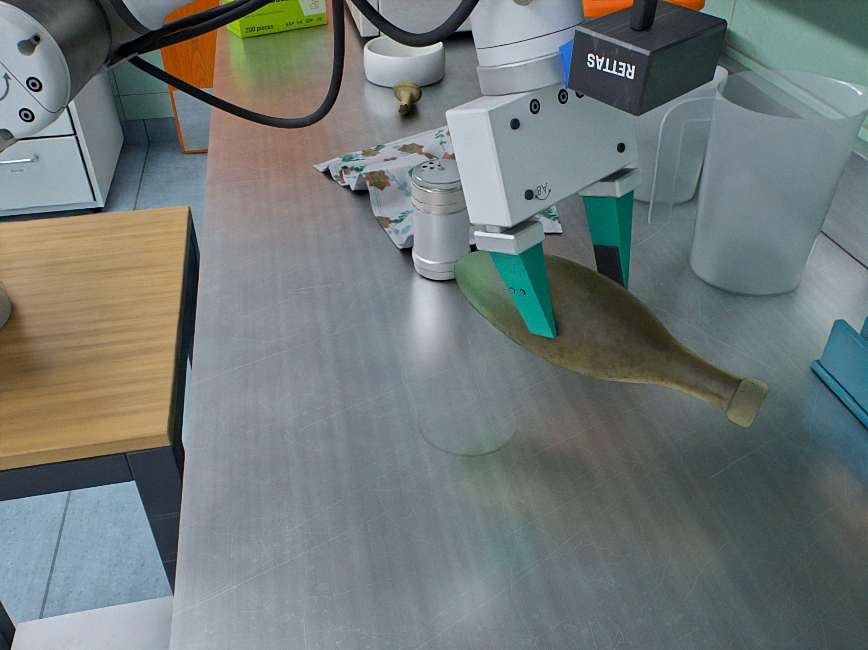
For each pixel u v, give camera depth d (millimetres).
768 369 618
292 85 1146
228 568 472
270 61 1235
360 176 844
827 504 508
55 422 621
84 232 865
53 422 621
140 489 640
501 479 527
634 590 457
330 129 1013
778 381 606
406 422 572
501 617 444
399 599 454
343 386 605
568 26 425
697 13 401
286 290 713
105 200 2742
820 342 645
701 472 531
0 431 613
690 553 478
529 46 424
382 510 506
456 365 625
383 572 468
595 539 487
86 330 719
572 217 819
